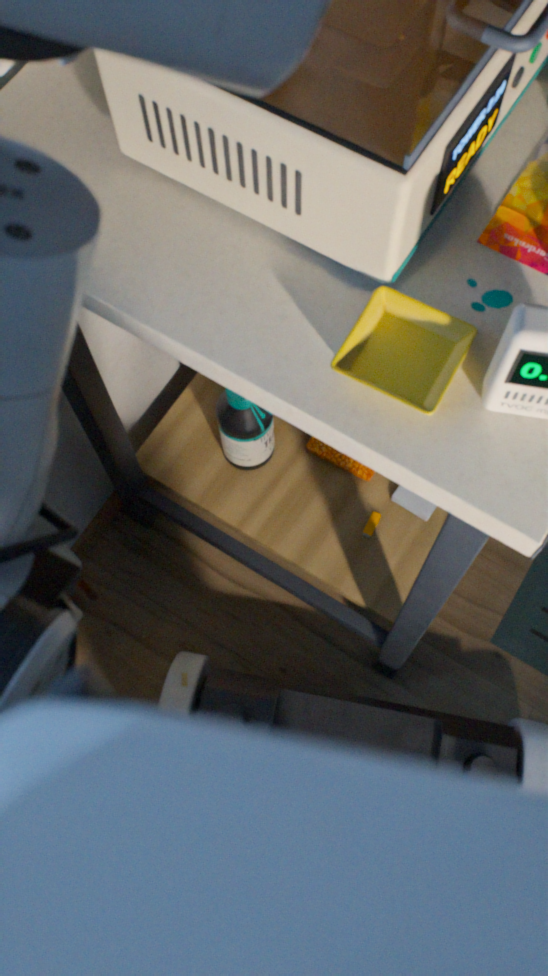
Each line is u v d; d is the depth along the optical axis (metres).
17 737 0.078
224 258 0.688
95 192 0.716
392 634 1.154
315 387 0.642
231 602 1.478
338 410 0.634
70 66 0.772
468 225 0.697
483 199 0.707
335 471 1.364
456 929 0.059
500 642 1.443
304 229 0.659
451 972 0.056
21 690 0.290
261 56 0.192
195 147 0.650
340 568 1.302
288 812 0.067
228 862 0.062
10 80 0.785
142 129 0.670
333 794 0.070
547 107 0.745
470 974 0.056
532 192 0.708
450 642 1.446
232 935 0.056
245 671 1.432
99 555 1.515
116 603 1.481
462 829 0.068
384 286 0.651
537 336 0.535
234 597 1.481
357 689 1.418
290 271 0.682
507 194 0.709
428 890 0.062
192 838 0.063
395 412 0.632
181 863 0.061
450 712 1.401
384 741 1.202
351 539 1.319
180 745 0.073
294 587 1.312
